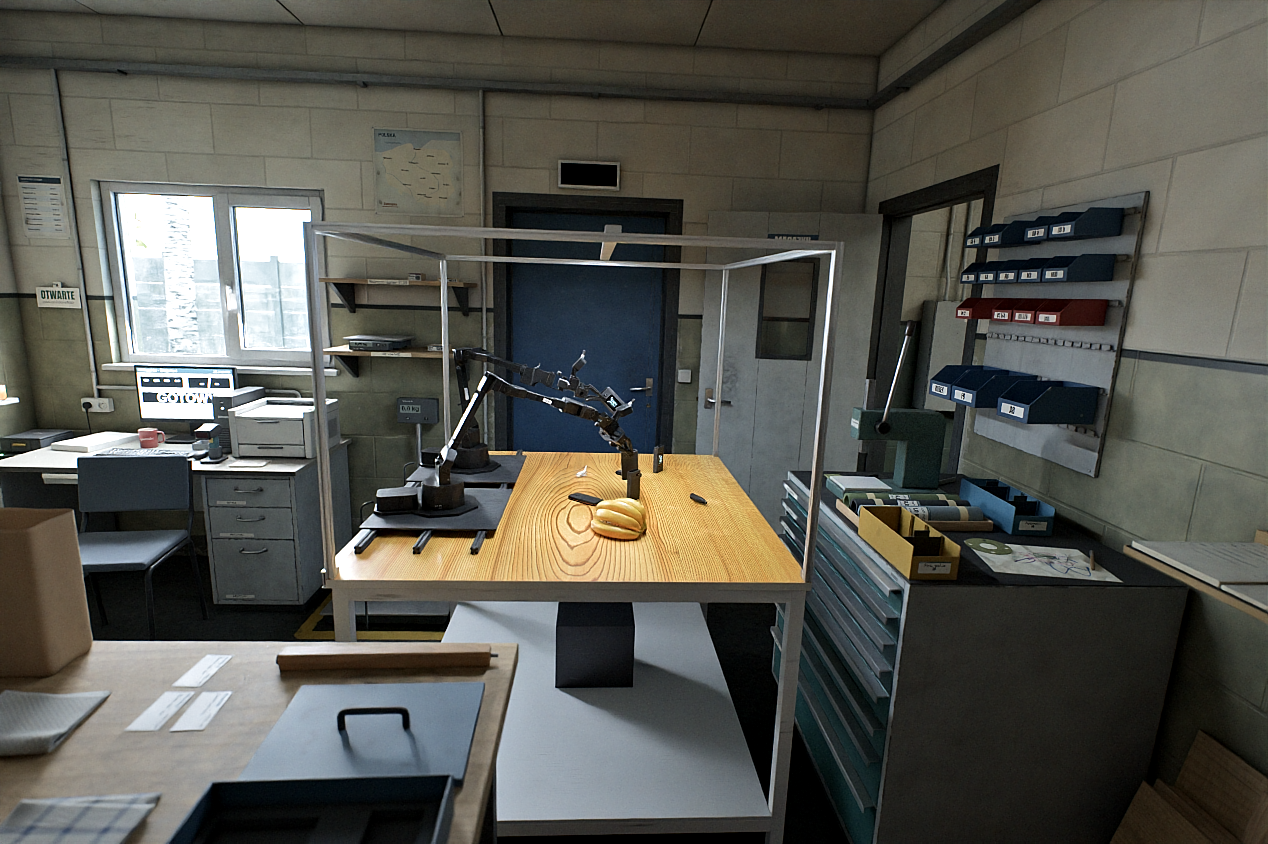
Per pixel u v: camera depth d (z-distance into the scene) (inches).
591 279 149.41
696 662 96.73
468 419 76.54
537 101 133.70
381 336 137.24
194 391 135.89
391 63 130.96
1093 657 62.64
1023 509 76.37
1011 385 83.58
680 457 109.56
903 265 133.94
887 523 72.46
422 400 139.04
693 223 140.09
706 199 139.22
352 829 32.17
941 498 79.98
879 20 117.82
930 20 114.63
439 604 124.46
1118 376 71.55
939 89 111.04
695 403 148.09
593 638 88.18
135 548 106.04
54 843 31.74
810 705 82.94
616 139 135.92
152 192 135.90
